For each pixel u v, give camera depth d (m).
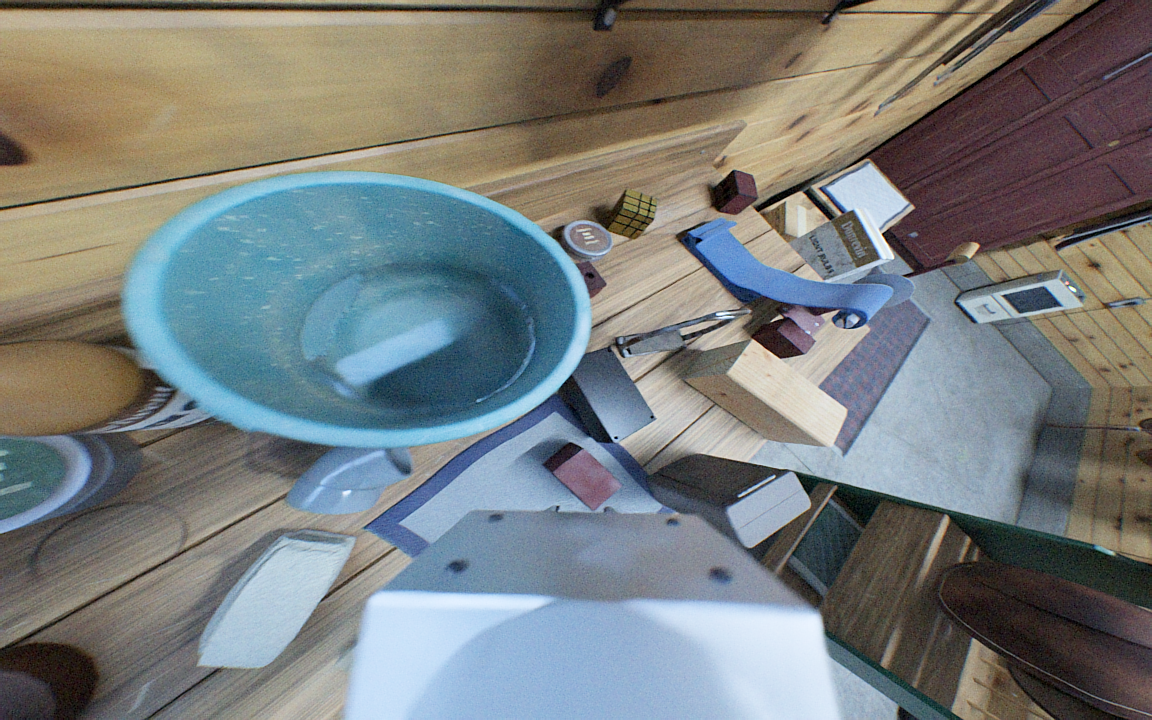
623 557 0.097
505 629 0.056
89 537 0.232
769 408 0.377
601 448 0.377
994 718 1.364
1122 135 1.587
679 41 0.295
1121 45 1.441
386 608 0.074
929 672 0.848
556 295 0.240
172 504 0.251
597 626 0.053
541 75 0.250
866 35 0.495
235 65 0.154
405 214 0.222
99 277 0.212
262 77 0.163
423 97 0.216
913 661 0.841
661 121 0.407
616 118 0.352
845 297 0.443
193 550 0.247
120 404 0.172
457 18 0.186
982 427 2.264
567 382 0.346
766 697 0.066
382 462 0.246
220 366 0.154
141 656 0.225
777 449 1.597
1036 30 1.297
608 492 0.315
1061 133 1.694
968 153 1.947
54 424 0.157
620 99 0.326
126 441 0.247
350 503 0.237
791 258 0.609
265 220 0.181
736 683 0.050
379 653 0.071
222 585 0.247
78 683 0.206
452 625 0.072
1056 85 1.607
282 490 0.274
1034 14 0.618
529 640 0.051
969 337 2.576
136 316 0.138
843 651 0.890
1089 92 1.563
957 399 2.261
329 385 0.230
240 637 0.216
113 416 0.173
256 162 0.198
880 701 1.388
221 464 0.266
